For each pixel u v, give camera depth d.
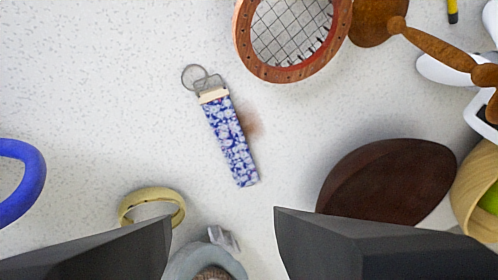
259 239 0.444
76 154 0.284
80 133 0.273
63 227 0.326
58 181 0.294
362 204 0.462
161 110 0.284
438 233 0.074
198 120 0.302
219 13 0.251
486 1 0.326
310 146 0.369
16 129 0.256
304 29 0.282
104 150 0.290
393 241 0.072
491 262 0.070
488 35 0.354
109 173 0.306
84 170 0.295
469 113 0.299
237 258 0.453
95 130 0.276
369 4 0.278
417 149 0.402
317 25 0.283
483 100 0.289
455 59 0.225
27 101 0.246
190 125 0.302
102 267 0.086
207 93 0.282
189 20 0.248
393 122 0.389
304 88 0.318
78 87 0.251
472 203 0.414
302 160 0.378
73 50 0.235
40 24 0.220
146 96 0.272
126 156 0.300
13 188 0.284
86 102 0.260
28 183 0.195
